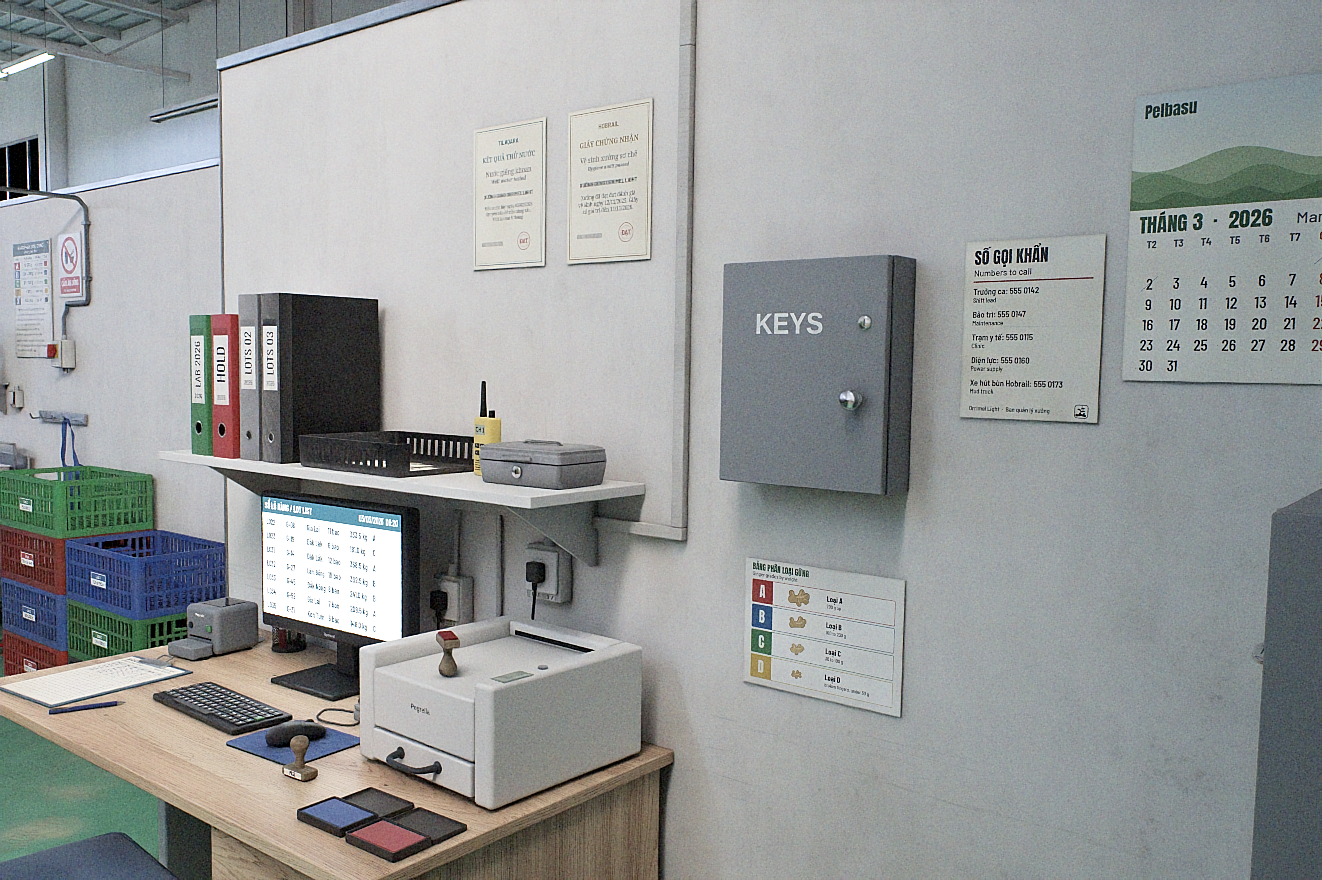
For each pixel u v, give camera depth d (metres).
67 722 2.122
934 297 1.663
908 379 1.680
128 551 4.573
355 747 2.009
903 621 1.717
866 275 1.631
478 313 2.304
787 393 1.728
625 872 1.948
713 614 1.956
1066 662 1.565
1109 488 1.516
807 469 1.712
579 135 2.094
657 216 1.991
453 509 2.359
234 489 2.944
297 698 2.295
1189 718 1.466
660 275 1.993
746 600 1.904
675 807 2.034
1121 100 1.481
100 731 2.074
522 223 2.202
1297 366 1.362
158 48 14.716
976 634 1.648
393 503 2.516
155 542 4.659
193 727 2.105
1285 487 1.381
